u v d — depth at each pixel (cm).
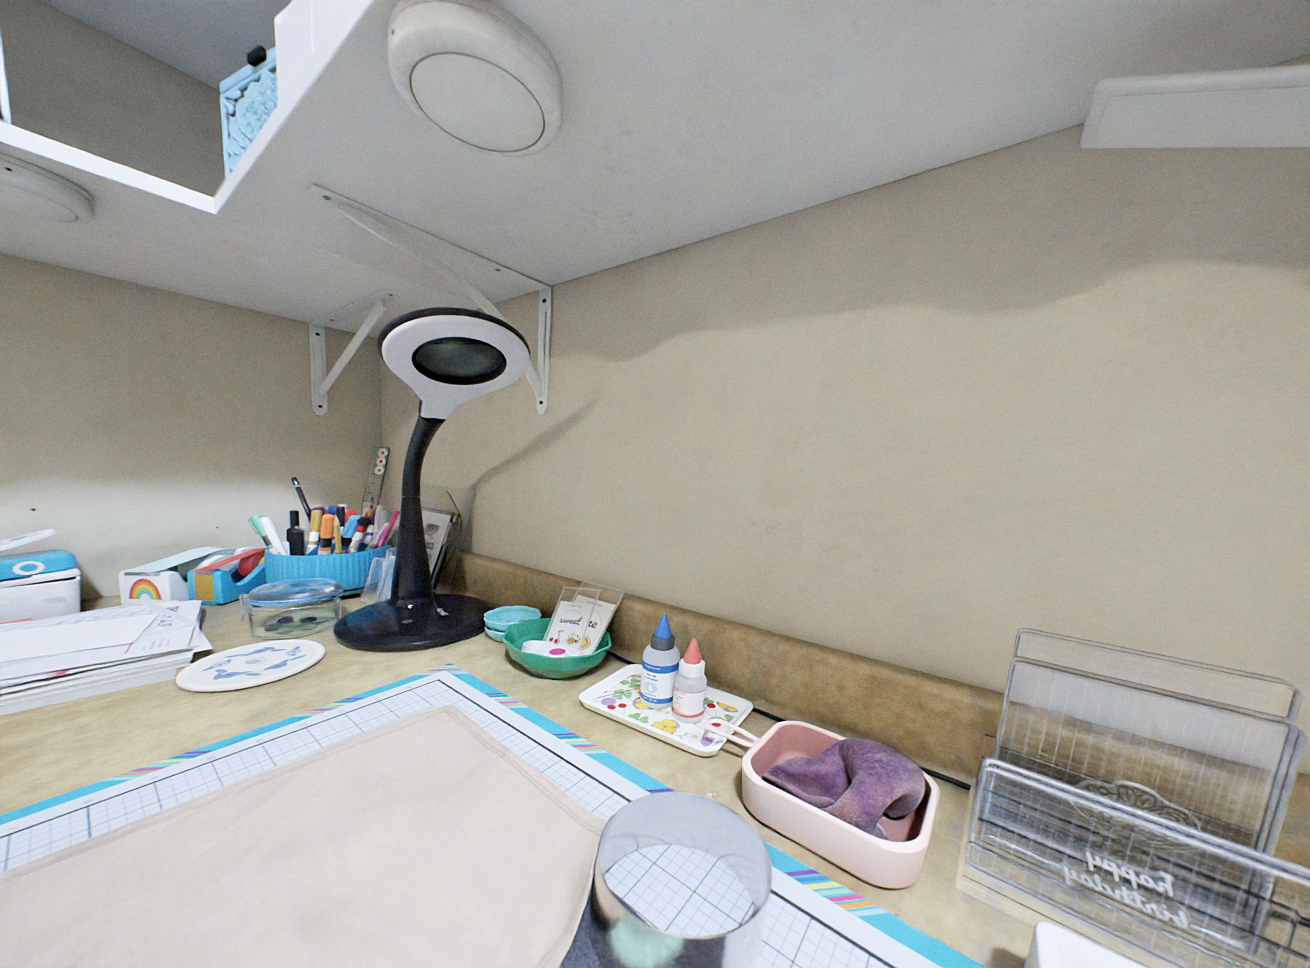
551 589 57.2
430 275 54.1
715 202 36.8
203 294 64.1
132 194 39.1
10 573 50.6
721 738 34.0
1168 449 26.2
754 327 40.7
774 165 32.0
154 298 62.4
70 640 44.2
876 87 25.2
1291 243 23.1
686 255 44.4
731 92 26.0
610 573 53.7
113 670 40.5
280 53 32.3
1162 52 22.5
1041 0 20.3
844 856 23.8
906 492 34.4
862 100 26.1
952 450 32.5
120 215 42.8
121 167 37.3
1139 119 21.2
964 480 32.2
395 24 21.8
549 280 54.2
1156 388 26.3
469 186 36.0
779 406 39.9
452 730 34.1
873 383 35.2
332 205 39.1
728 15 21.5
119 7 52.7
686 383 45.4
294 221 42.6
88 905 20.2
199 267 54.5
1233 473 24.8
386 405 85.7
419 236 44.0
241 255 50.6
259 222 43.0
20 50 51.8
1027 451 30.0
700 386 44.5
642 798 24.0
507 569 62.8
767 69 24.4
